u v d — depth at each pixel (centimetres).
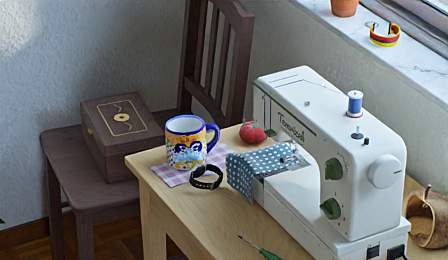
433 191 235.3
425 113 251.4
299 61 295.8
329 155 219.5
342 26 271.0
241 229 240.9
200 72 328.7
